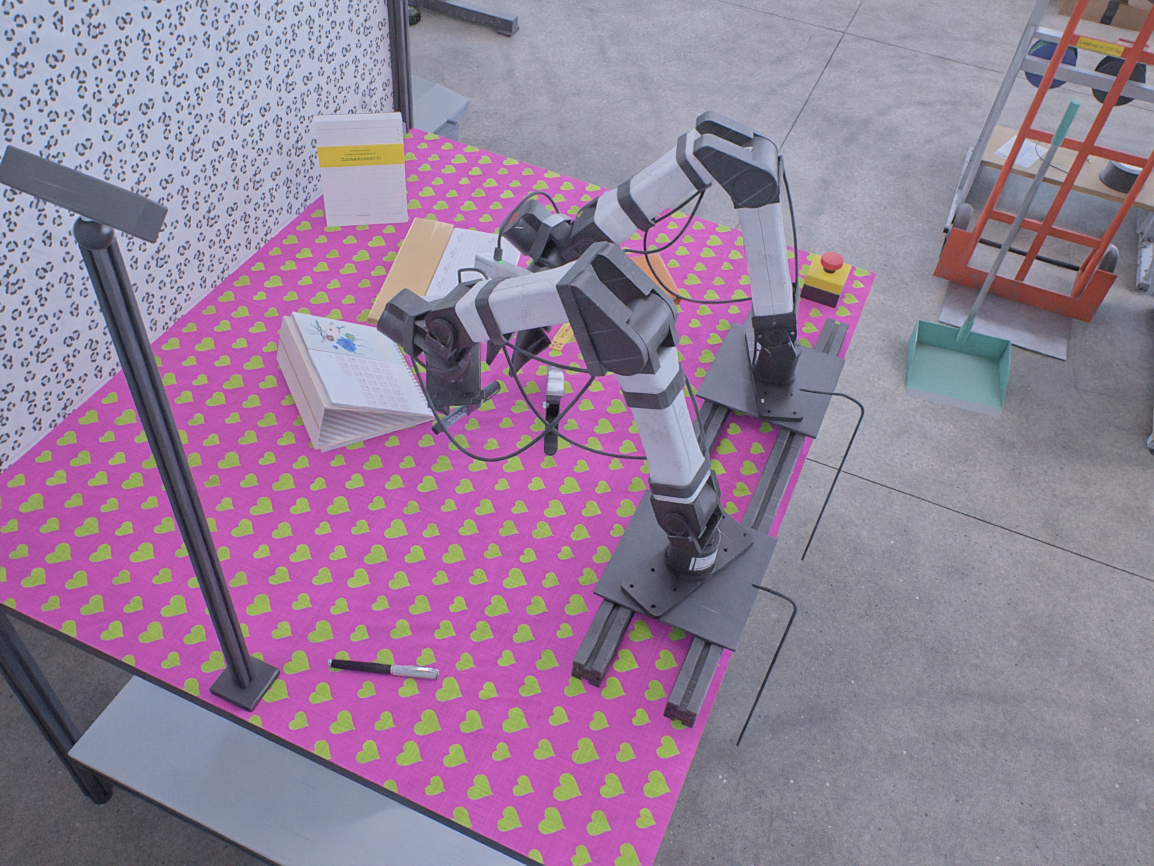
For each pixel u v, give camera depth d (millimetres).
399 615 1304
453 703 1226
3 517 1360
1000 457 2686
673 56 4099
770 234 1383
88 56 1297
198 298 1682
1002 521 2533
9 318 1327
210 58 1508
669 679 1271
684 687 1220
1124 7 4557
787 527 2465
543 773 1174
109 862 1815
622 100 3824
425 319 1228
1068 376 2933
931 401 2814
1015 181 3645
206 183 1598
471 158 2048
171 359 1589
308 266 1772
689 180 1327
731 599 1306
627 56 4068
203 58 1494
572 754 1193
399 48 1956
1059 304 3101
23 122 1240
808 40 4293
